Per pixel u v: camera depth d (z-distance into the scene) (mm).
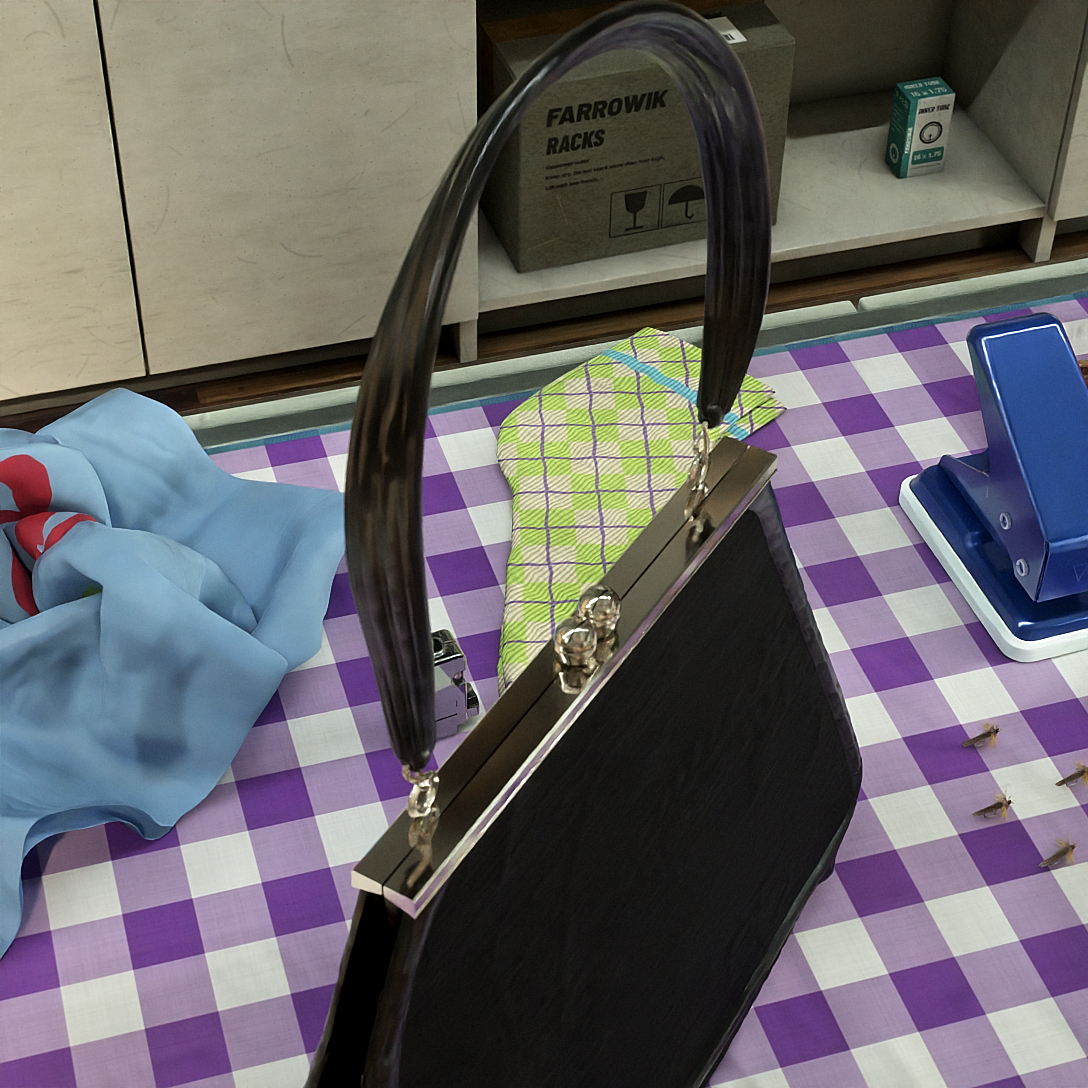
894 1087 660
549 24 2480
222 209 2305
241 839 731
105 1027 673
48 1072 661
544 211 2505
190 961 693
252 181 2293
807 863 690
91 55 2141
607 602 521
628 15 414
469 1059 520
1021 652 794
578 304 2625
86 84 2160
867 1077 663
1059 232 2784
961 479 835
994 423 784
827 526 854
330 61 2225
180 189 2273
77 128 2190
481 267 2565
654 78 2434
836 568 836
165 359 2413
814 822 688
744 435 893
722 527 561
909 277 2711
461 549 841
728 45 460
